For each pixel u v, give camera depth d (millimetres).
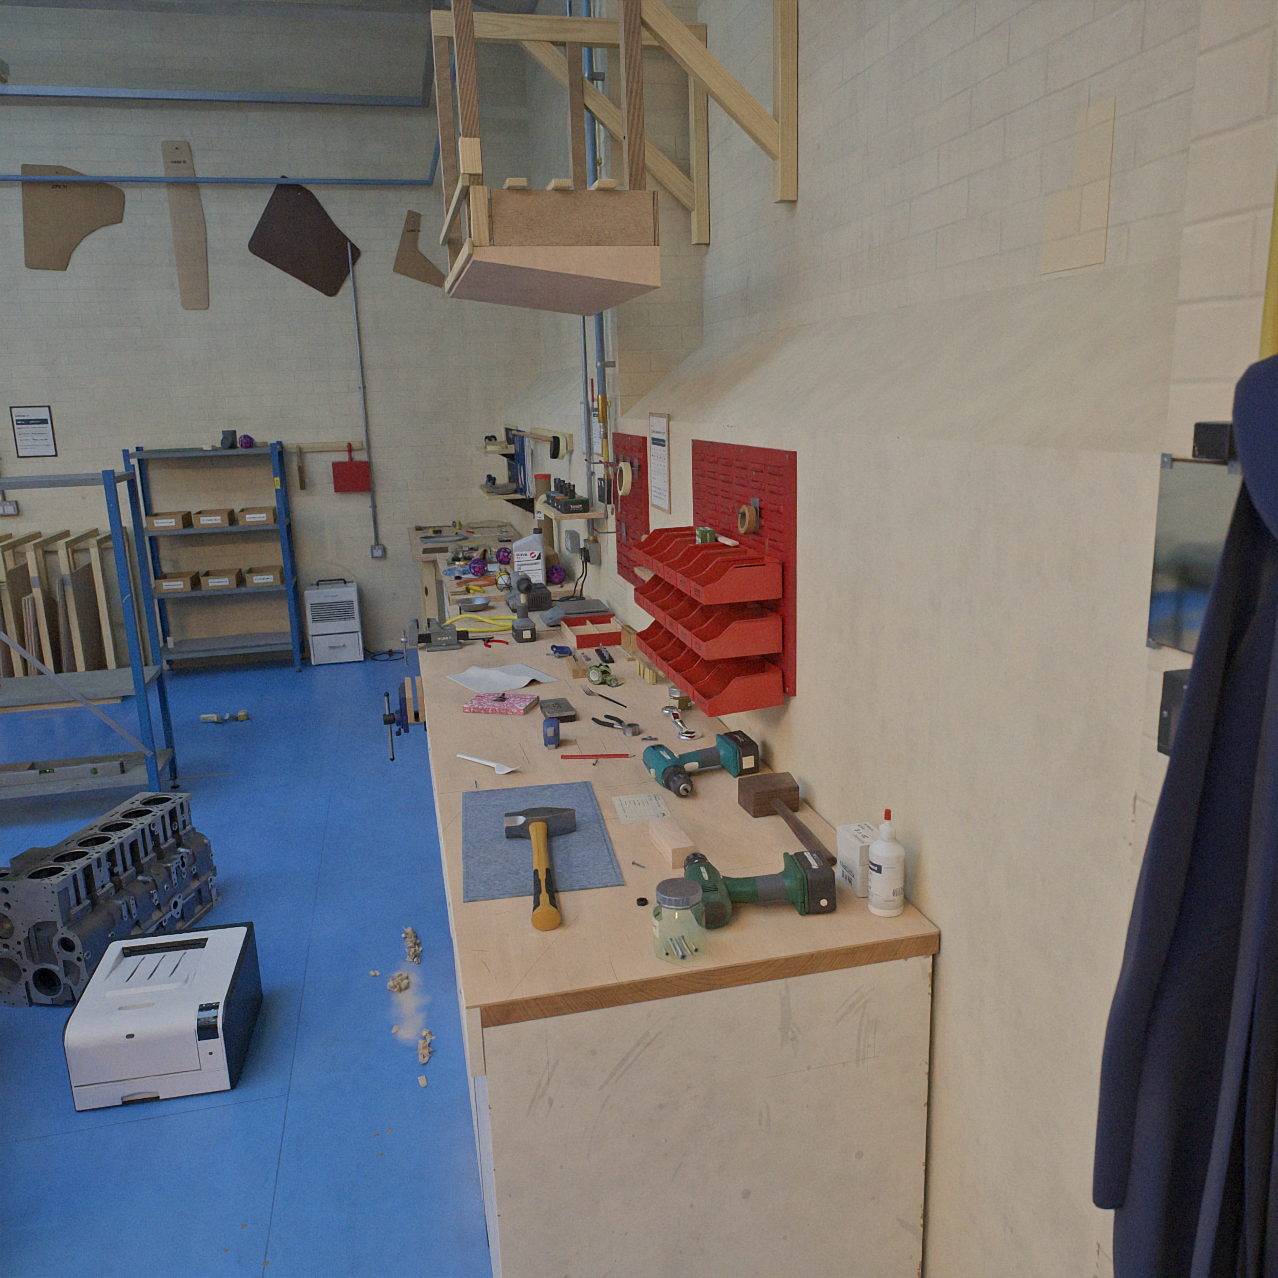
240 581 6926
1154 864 783
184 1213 2299
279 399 6910
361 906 3673
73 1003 3130
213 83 6432
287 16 5879
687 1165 1611
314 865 4012
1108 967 1233
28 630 6080
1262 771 776
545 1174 1555
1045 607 1294
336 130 6645
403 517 7261
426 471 7230
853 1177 1692
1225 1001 893
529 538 4599
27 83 6209
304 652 7245
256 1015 3002
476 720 2760
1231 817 822
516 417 6406
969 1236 1624
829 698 1986
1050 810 1320
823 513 1939
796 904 1680
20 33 6148
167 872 3463
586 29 3175
